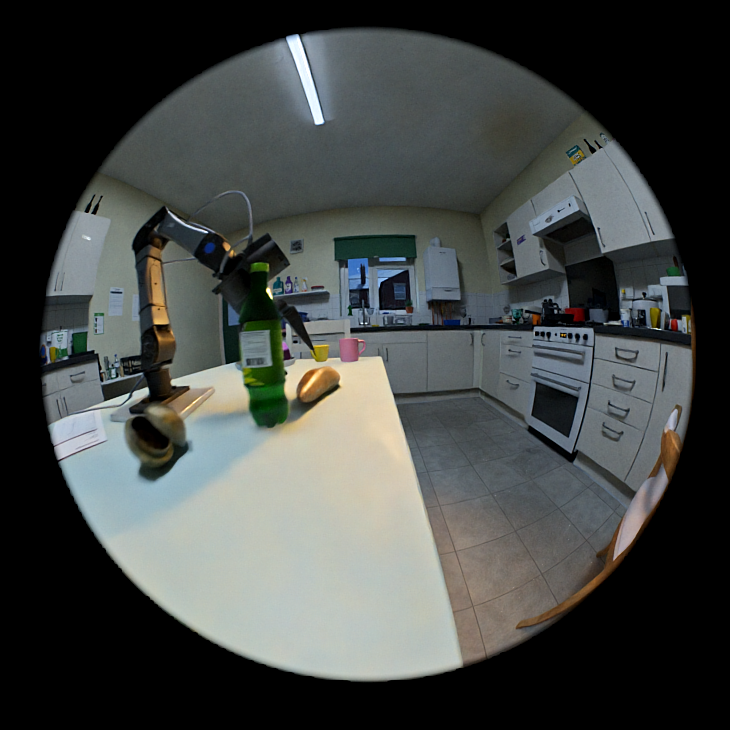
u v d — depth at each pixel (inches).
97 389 18.74
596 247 28.85
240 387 18.62
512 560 14.16
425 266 102.28
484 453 47.55
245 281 11.41
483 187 71.58
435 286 95.90
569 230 33.70
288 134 39.81
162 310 10.83
